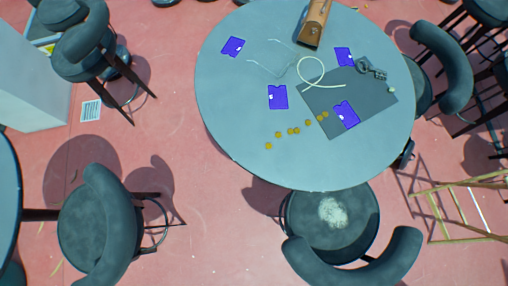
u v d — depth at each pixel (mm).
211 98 782
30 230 1590
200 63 825
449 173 1695
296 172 706
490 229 1544
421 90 1048
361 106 766
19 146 1811
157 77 1986
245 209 1652
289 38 857
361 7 2240
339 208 895
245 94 785
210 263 1539
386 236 1566
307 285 1482
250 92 787
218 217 1637
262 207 1655
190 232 1605
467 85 831
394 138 734
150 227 1104
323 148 727
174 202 1669
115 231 680
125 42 2123
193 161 1760
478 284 1423
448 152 1750
